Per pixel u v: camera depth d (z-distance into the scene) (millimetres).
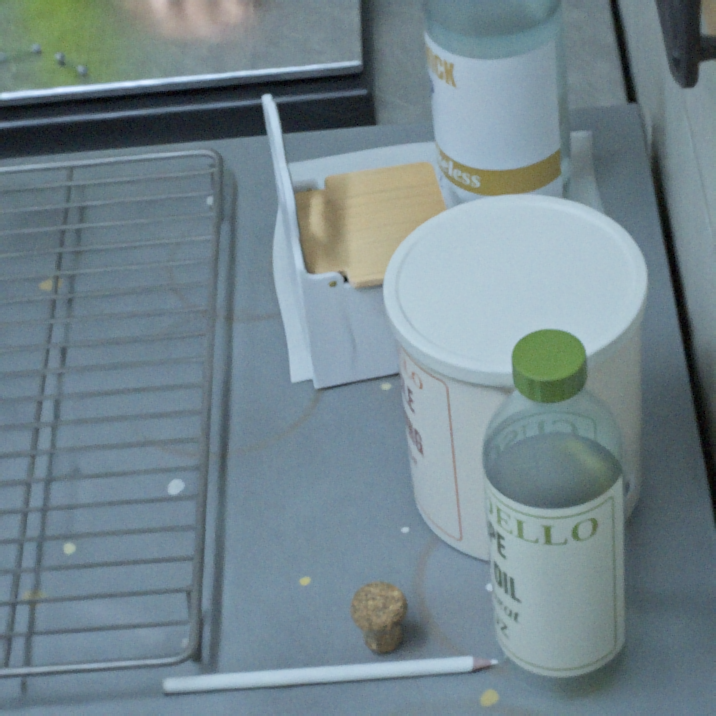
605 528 1005
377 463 1216
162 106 1500
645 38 1451
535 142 1276
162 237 1382
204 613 1148
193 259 1320
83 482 1228
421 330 1075
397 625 1095
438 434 1106
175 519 1200
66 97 1500
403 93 1553
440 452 1114
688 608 1116
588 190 1371
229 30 1528
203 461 1192
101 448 1209
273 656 1122
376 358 1254
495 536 1024
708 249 1176
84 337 1319
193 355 1297
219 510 1202
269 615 1142
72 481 1230
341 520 1187
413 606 1137
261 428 1246
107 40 1535
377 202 1258
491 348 1060
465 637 1118
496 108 1254
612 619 1053
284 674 1102
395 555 1164
